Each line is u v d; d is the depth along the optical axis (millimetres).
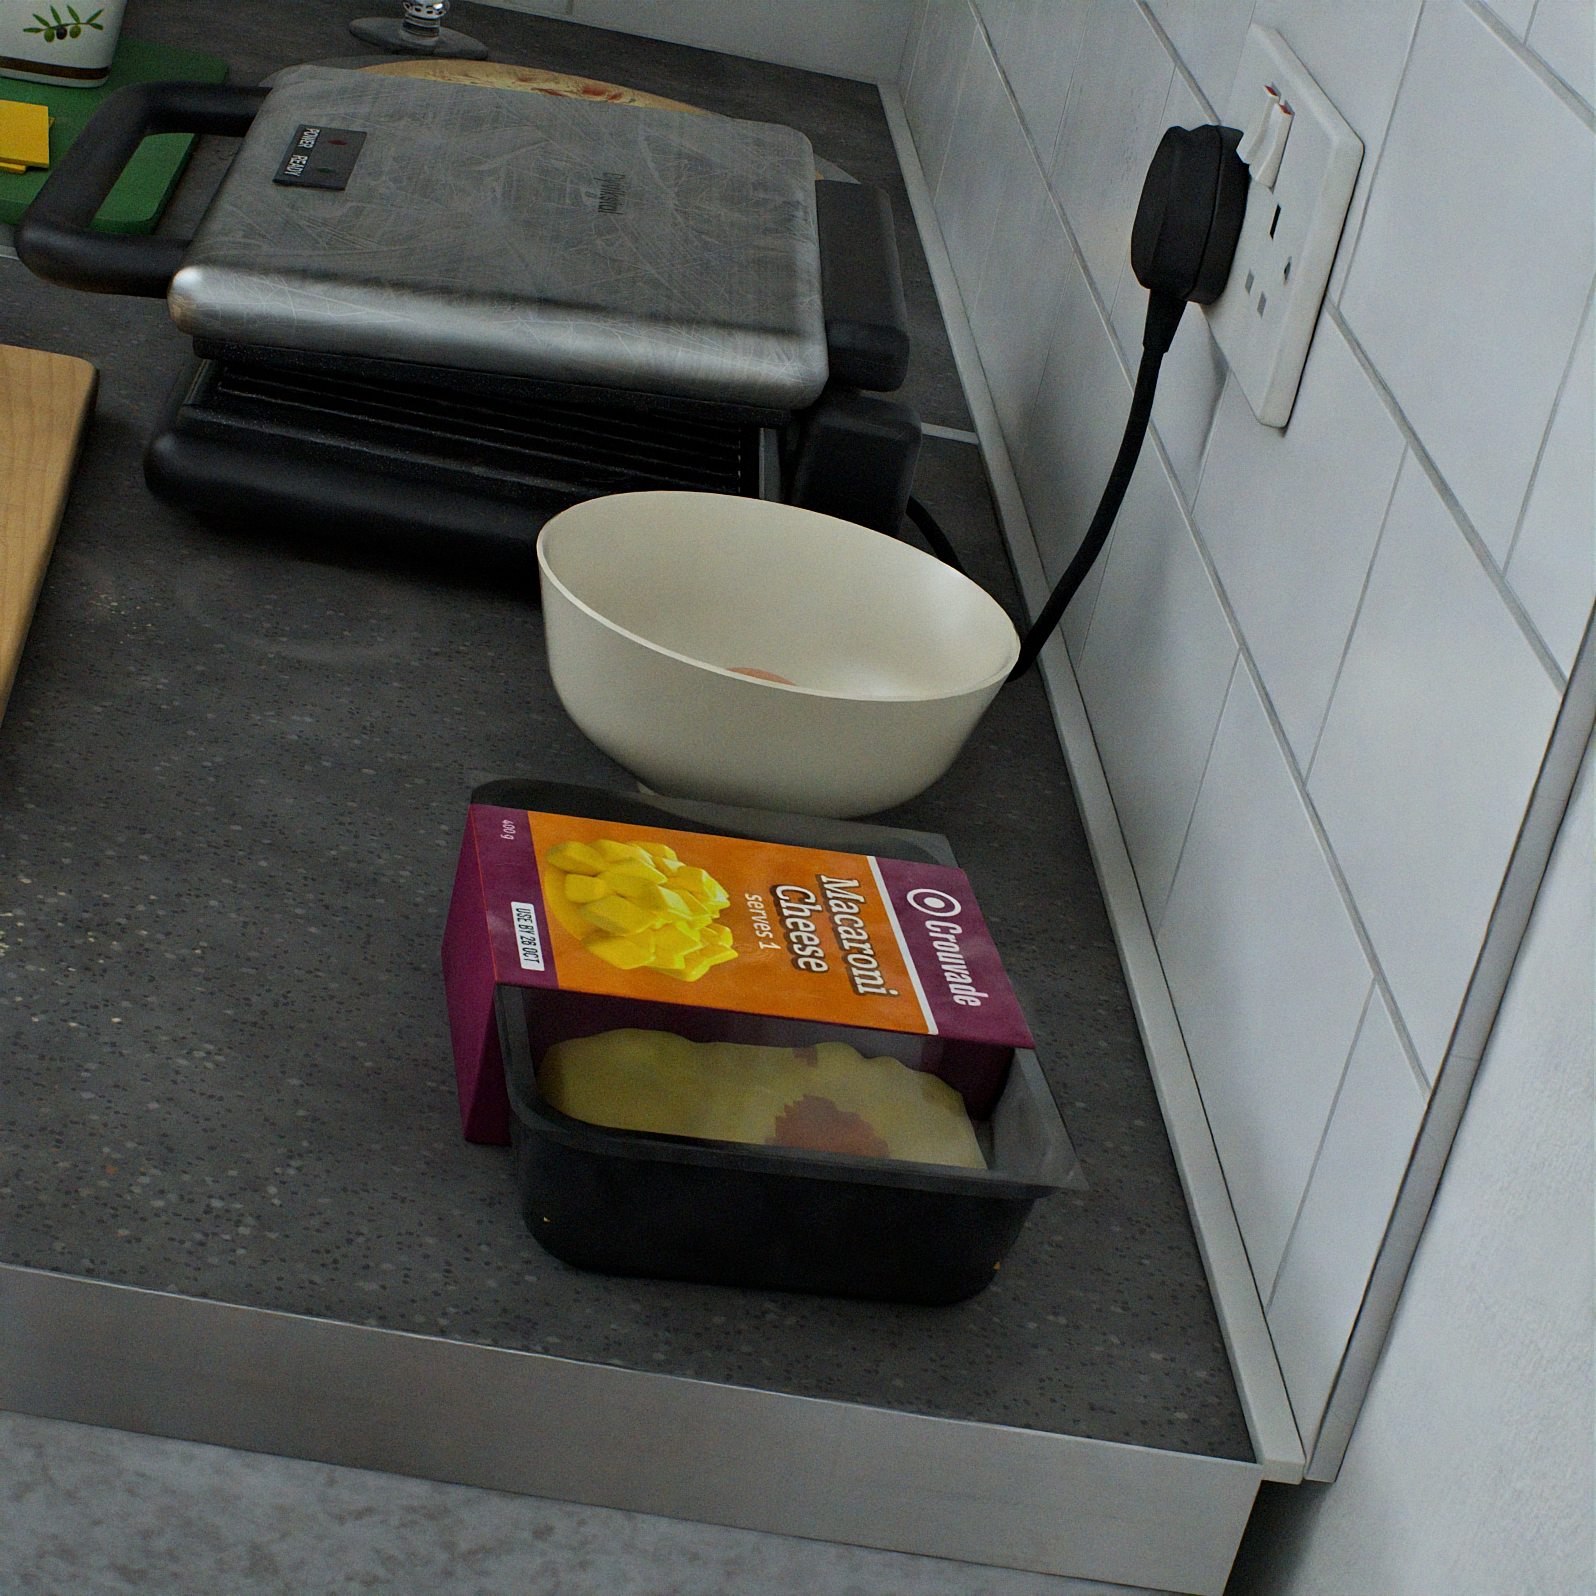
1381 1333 796
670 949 880
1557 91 805
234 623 1118
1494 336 823
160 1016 887
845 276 1241
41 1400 789
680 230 1236
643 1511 809
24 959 898
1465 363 842
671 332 1139
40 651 1067
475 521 1162
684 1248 820
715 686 993
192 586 1137
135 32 1753
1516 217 821
